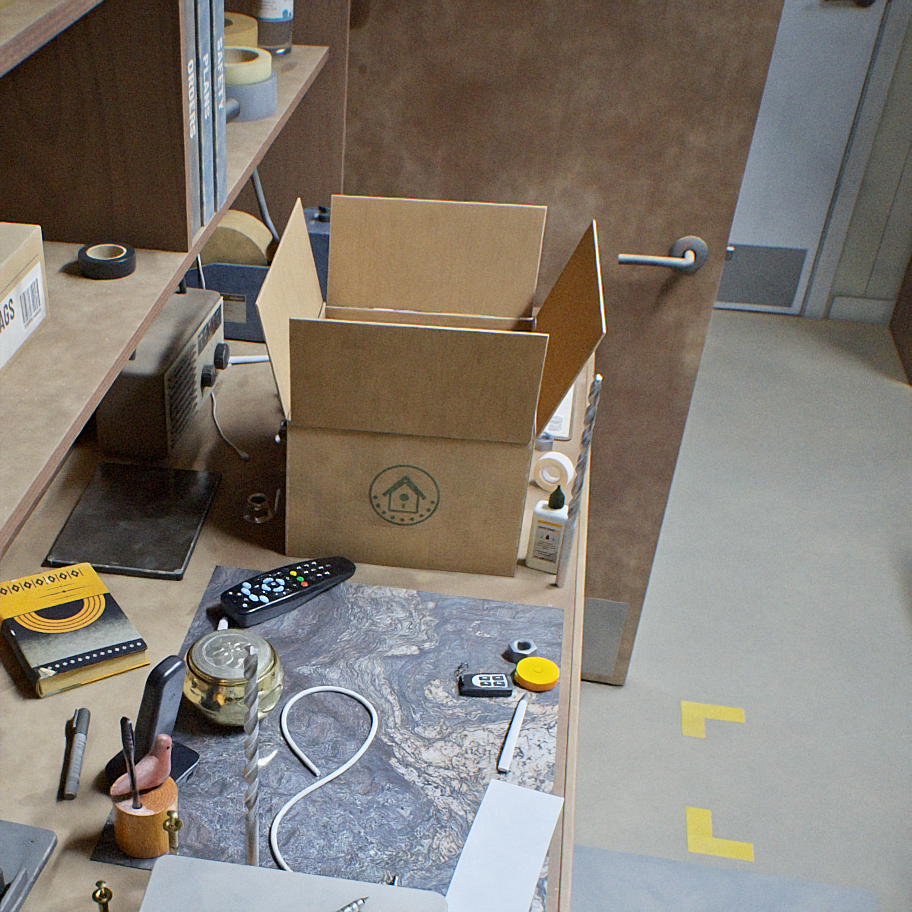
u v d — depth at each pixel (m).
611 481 2.569
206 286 2.180
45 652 1.517
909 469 3.598
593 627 2.793
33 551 1.736
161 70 1.325
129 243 1.450
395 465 1.608
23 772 1.406
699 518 3.411
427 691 1.505
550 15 2.086
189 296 2.011
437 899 1.183
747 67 2.060
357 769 1.405
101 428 1.897
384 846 1.317
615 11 2.059
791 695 2.854
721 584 3.180
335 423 1.580
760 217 4.205
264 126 1.794
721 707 2.823
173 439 1.893
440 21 2.133
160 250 1.447
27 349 1.256
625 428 2.492
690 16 2.036
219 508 1.817
